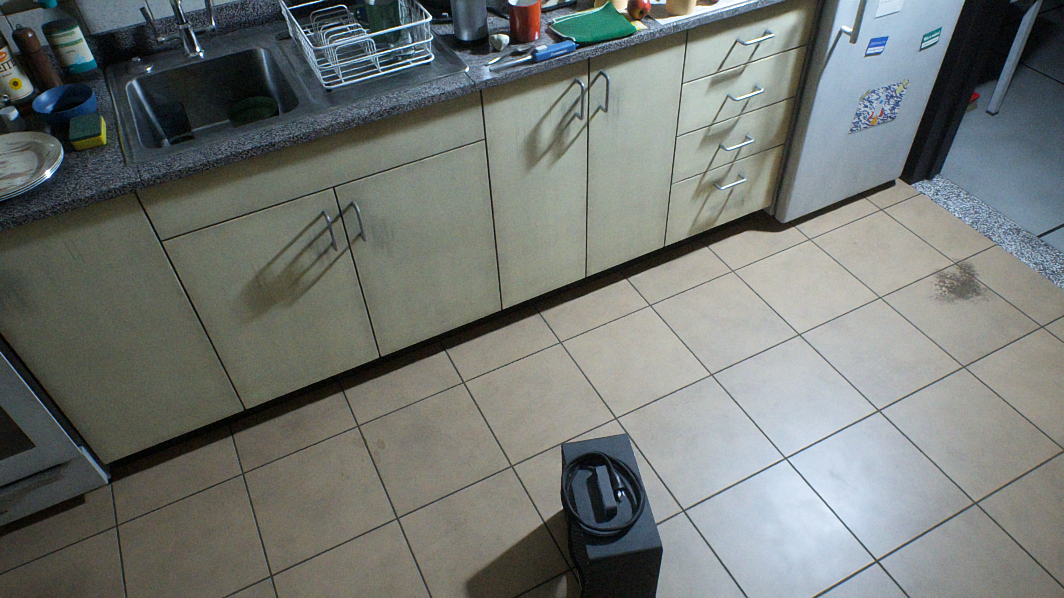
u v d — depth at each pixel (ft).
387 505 6.691
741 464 6.827
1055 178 9.492
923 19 7.728
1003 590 5.940
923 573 6.061
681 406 7.301
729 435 7.048
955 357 7.576
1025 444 6.847
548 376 7.628
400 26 5.749
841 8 7.092
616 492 5.547
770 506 6.527
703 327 8.000
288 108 6.478
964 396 7.242
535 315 8.225
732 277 8.505
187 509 6.748
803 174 8.453
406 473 6.910
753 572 6.127
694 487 6.685
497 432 7.181
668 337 7.922
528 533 6.447
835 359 7.623
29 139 5.447
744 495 6.610
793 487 6.644
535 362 7.763
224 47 6.491
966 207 9.176
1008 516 6.370
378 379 7.694
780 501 6.556
